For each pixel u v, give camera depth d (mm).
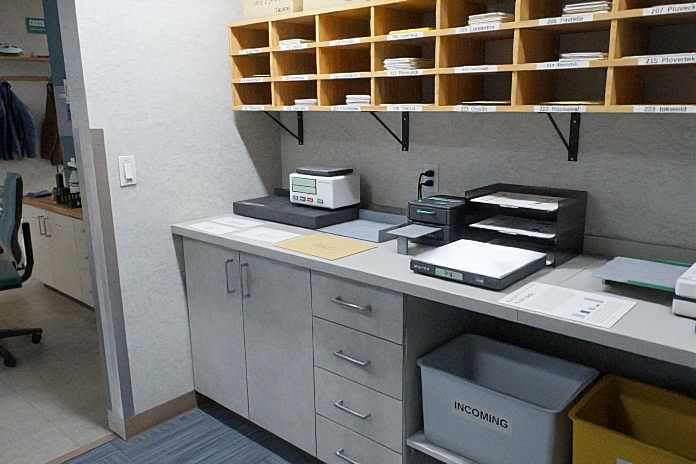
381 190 2522
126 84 2273
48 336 3621
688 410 1588
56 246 4057
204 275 2481
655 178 1785
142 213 2401
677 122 1718
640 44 1660
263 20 2376
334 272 1876
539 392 1879
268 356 2278
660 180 1777
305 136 2776
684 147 1717
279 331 2202
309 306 2059
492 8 2023
